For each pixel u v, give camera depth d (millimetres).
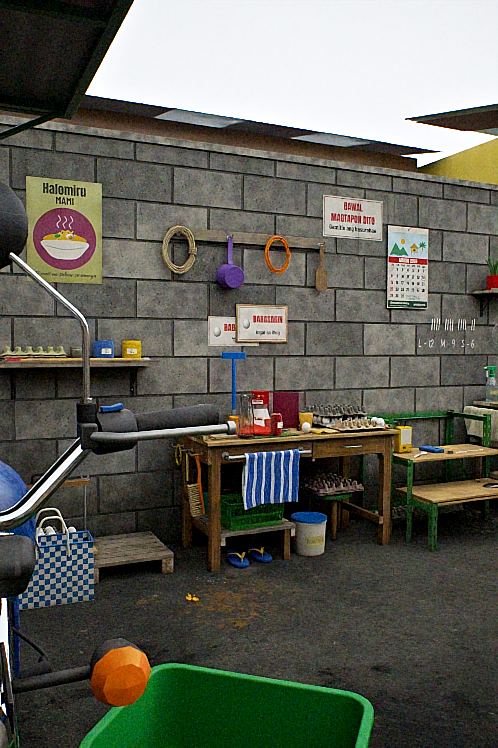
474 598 2706
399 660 2174
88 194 3172
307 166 3673
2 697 547
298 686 1077
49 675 524
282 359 3664
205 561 3164
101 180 3197
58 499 3183
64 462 679
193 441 3155
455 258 4151
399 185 3943
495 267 4145
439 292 4116
